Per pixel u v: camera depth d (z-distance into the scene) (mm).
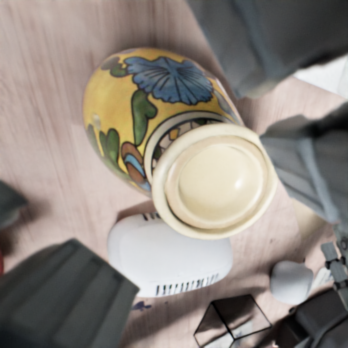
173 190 119
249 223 163
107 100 122
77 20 129
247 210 160
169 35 156
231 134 117
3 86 127
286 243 401
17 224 163
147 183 134
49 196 166
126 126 122
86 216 187
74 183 170
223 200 158
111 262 184
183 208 129
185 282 212
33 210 165
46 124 145
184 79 132
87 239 198
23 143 143
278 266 397
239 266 354
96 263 55
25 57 126
